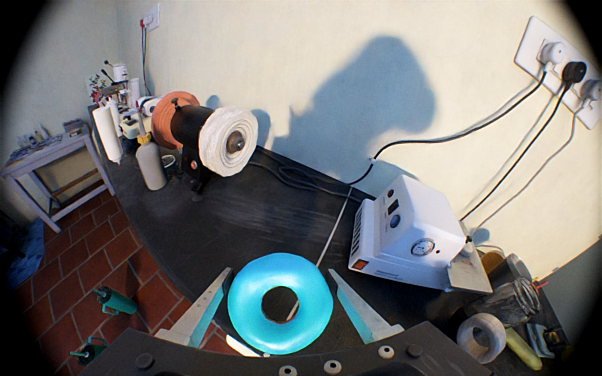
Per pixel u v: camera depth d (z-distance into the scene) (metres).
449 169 0.311
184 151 0.308
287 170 0.455
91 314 0.332
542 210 0.185
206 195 0.323
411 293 0.231
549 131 0.128
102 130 0.215
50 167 0.494
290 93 0.402
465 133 0.241
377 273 0.235
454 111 0.249
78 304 0.316
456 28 0.161
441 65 0.218
